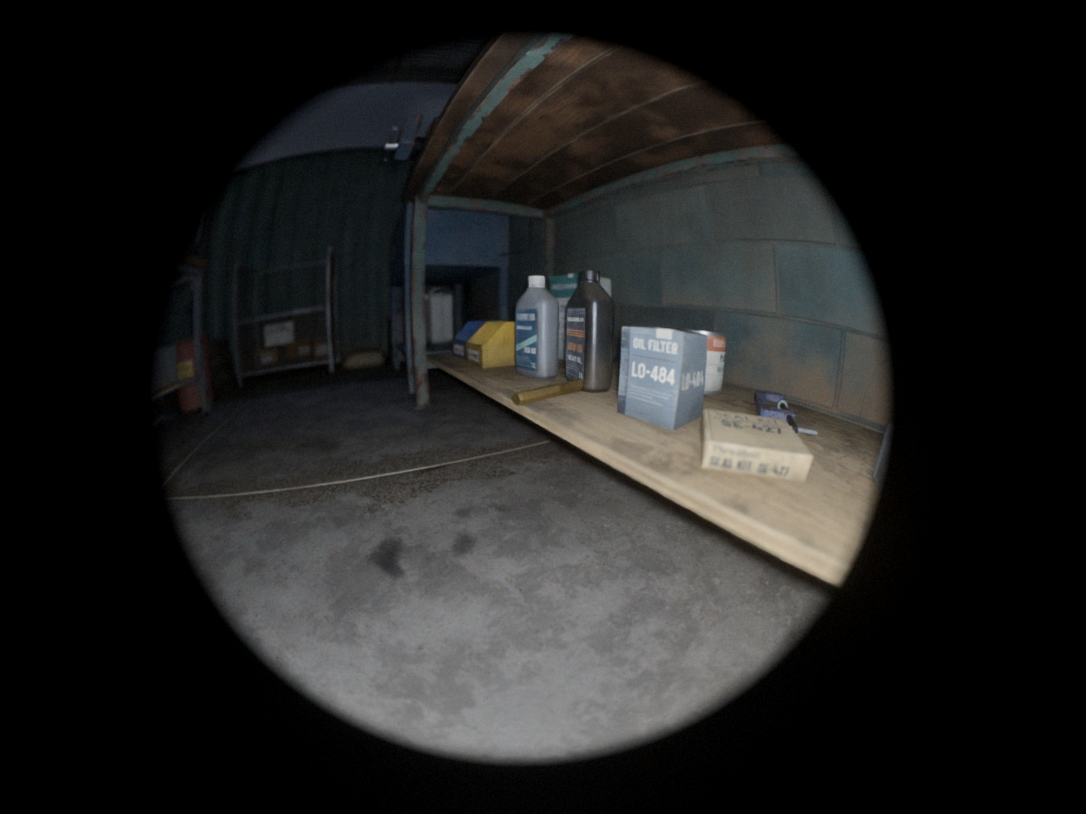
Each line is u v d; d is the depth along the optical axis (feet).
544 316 2.094
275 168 5.309
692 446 1.044
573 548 1.408
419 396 3.726
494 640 0.872
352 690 0.520
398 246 4.652
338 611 0.878
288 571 1.005
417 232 3.190
